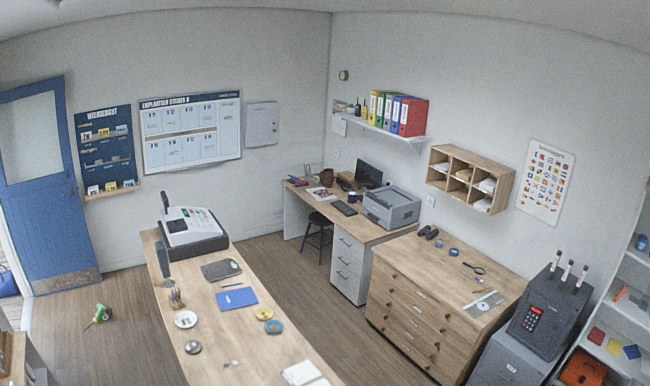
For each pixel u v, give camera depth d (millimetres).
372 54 3198
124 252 3238
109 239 3091
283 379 1363
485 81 2275
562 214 1950
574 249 1893
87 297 2761
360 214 3201
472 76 2358
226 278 1971
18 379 1058
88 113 2545
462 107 2503
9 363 1117
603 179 1653
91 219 2907
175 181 3328
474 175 2280
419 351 2380
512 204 2290
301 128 3937
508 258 2378
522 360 1676
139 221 3236
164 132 3066
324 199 3438
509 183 2222
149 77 2791
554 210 1993
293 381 1356
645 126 1330
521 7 1424
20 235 2297
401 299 2464
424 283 2228
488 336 2037
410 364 2514
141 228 3274
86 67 2388
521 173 2185
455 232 2793
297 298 3203
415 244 2667
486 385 1923
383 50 3065
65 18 1795
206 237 2134
